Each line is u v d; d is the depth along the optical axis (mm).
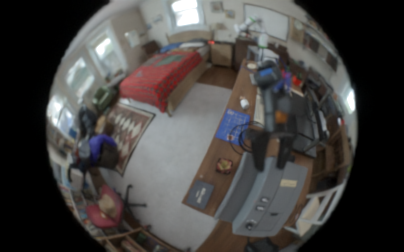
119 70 2014
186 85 1700
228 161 343
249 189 282
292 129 384
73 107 1057
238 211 258
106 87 1800
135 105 1925
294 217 176
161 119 1597
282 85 159
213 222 784
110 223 333
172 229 747
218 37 1741
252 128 467
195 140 1341
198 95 1757
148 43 2118
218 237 654
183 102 1718
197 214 860
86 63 986
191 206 327
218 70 2144
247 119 492
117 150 1404
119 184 1082
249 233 158
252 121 475
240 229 174
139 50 2220
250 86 620
